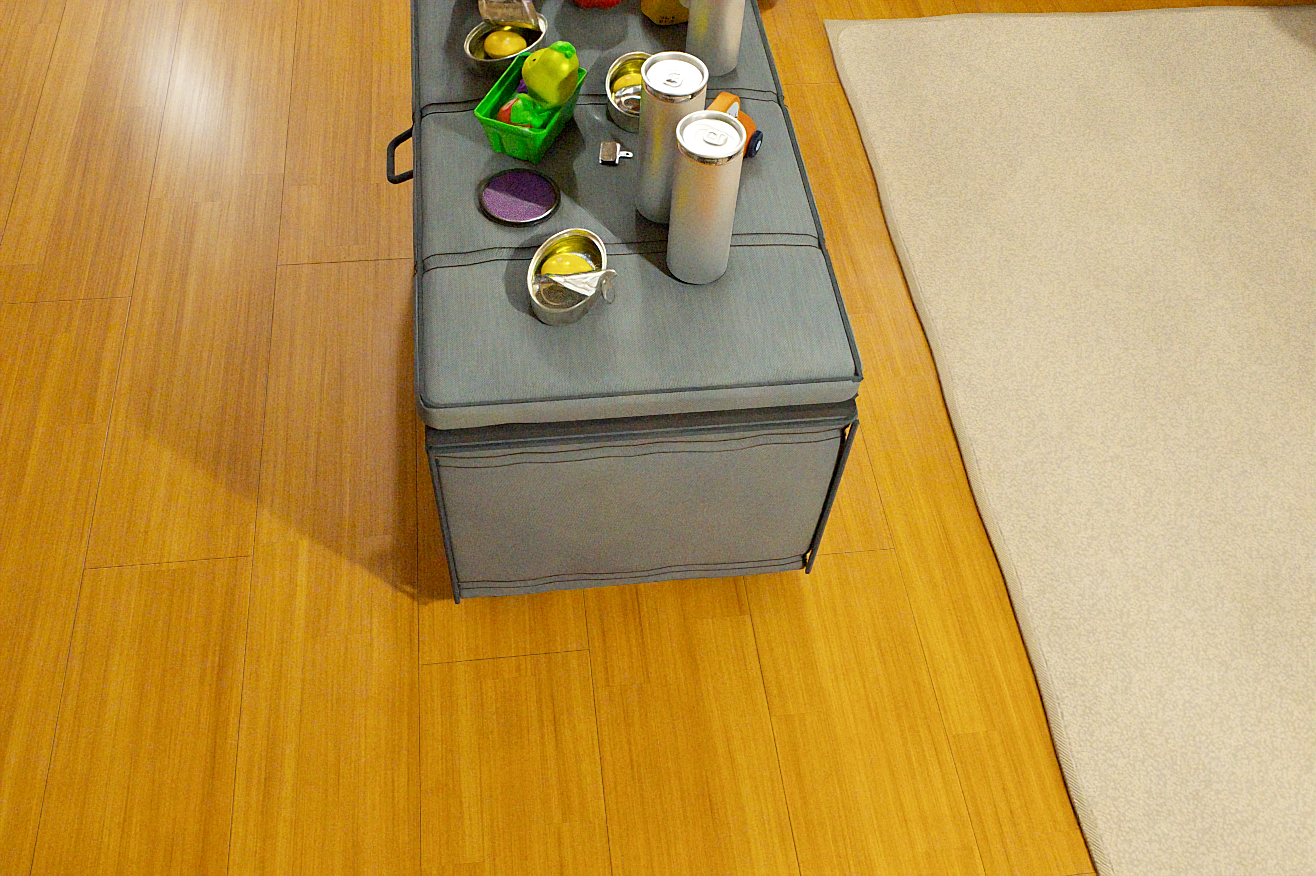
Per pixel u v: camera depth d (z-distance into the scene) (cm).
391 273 165.6
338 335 158.5
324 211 172.0
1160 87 197.6
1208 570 142.9
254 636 132.5
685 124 98.6
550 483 112.4
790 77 195.3
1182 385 159.8
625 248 112.1
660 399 103.0
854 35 201.2
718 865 120.3
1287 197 183.0
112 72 187.8
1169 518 147.0
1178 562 143.4
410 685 130.0
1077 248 174.2
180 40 193.3
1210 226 178.4
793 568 133.6
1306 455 153.8
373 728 126.9
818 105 191.5
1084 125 190.9
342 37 195.8
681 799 124.1
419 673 130.9
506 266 109.2
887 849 122.0
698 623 136.1
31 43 191.1
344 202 173.3
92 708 126.7
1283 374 161.8
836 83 195.0
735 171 98.6
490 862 119.4
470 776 124.4
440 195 114.8
